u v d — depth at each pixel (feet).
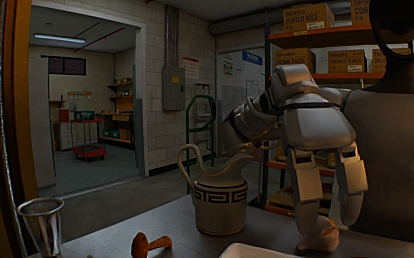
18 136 2.223
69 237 5.853
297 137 0.814
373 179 1.124
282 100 0.996
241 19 12.771
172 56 12.119
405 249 0.854
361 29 5.052
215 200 1.098
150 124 11.601
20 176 2.321
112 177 11.477
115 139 20.100
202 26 14.017
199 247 1.027
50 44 17.212
